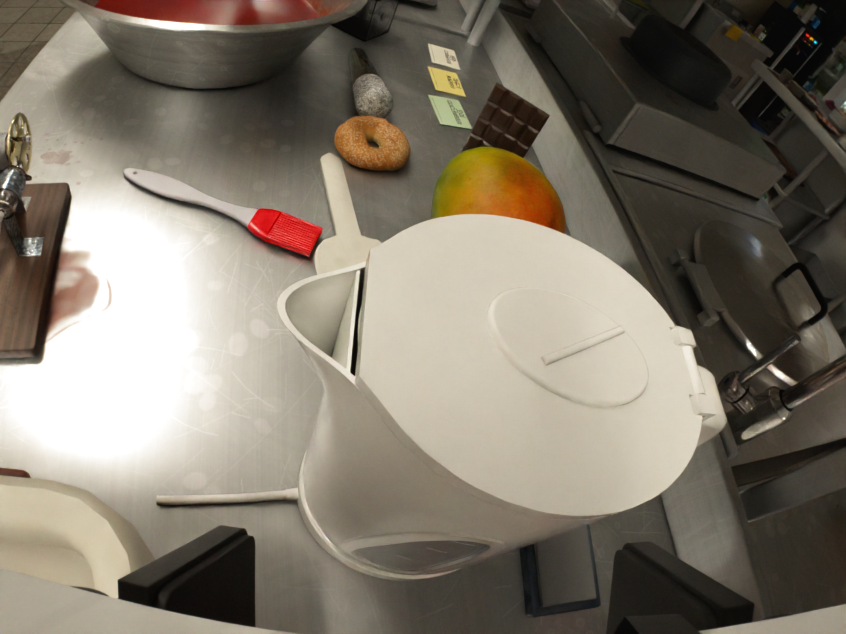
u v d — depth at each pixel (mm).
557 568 332
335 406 165
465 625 304
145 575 59
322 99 586
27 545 123
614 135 770
